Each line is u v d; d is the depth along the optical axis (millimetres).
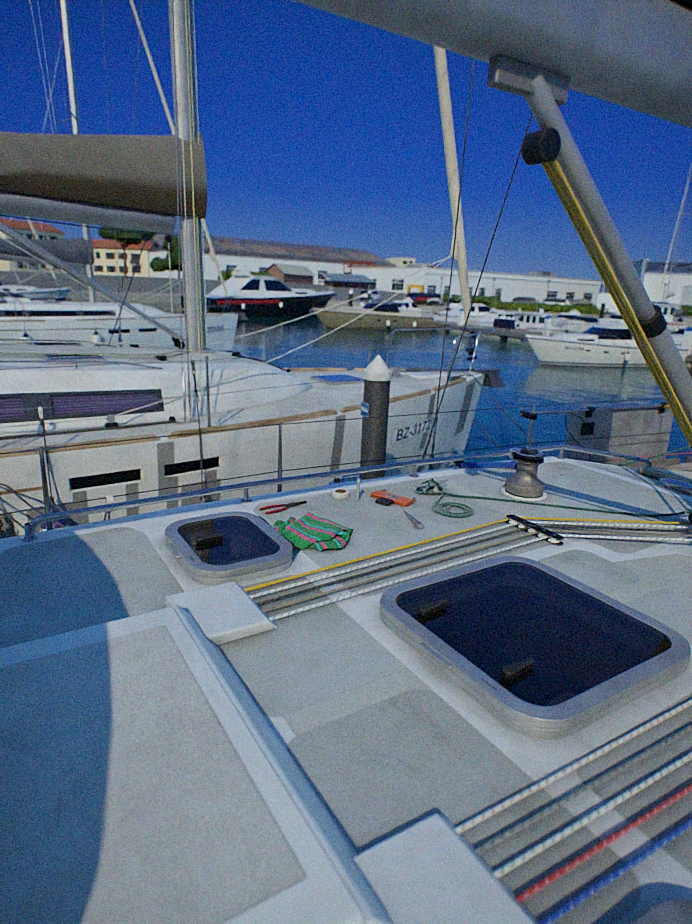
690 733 1125
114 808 831
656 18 1043
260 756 935
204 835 796
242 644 1350
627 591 1665
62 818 813
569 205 1135
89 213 5552
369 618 1479
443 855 830
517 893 812
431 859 823
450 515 2163
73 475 4380
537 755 1058
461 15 853
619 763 1046
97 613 1452
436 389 7265
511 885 822
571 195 1111
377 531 2012
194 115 5819
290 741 1067
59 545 1814
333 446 5924
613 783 1002
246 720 1014
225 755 932
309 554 1819
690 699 1222
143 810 830
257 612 1430
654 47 1059
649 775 1022
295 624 1438
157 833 796
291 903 714
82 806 832
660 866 859
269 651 1328
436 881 792
